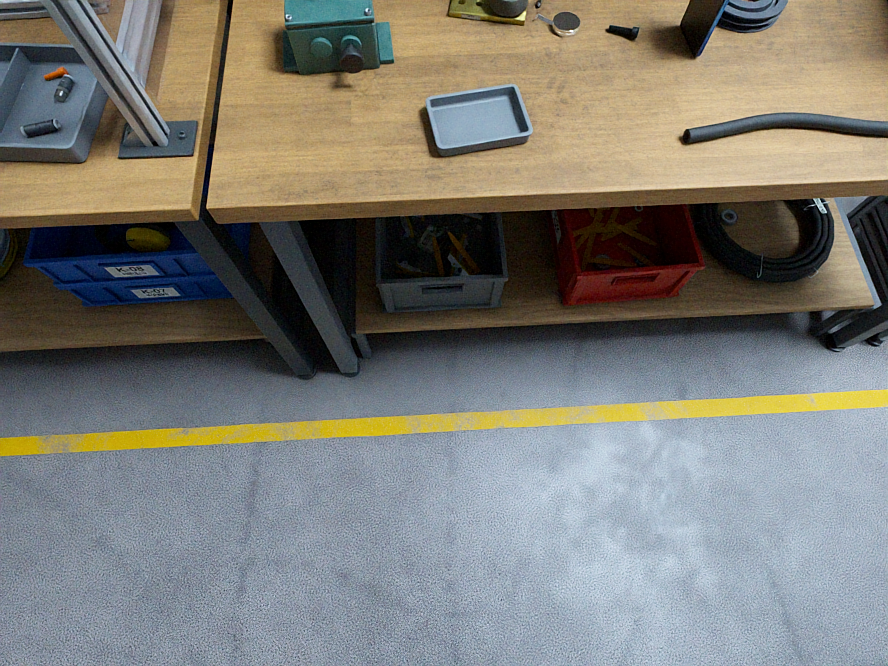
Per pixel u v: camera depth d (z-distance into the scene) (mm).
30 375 1564
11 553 1386
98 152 754
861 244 1764
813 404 1559
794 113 772
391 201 733
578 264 1256
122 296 1356
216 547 1397
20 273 1419
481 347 1614
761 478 1480
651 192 749
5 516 1419
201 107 787
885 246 1584
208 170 1367
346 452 1493
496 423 1527
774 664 1314
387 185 739
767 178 751
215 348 1602
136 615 1337
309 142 765
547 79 815
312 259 1021
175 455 1484
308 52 778
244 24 851
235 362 1586
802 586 1380
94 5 849
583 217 1489
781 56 839
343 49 773
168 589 1359
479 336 1627
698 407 1552
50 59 802
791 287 1431
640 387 1573
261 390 1556
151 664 1298
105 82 649
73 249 1307
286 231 873
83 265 1211
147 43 716
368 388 1562
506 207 761
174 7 863
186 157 753
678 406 1552
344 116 783
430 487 1460
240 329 1367
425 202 739
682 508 1448
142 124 725
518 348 1614
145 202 724
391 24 855
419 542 1408
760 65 831
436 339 1621
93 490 1447
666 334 1637
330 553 1395
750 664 1313
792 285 1434
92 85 754
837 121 768
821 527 1434
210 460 1480
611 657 1315
